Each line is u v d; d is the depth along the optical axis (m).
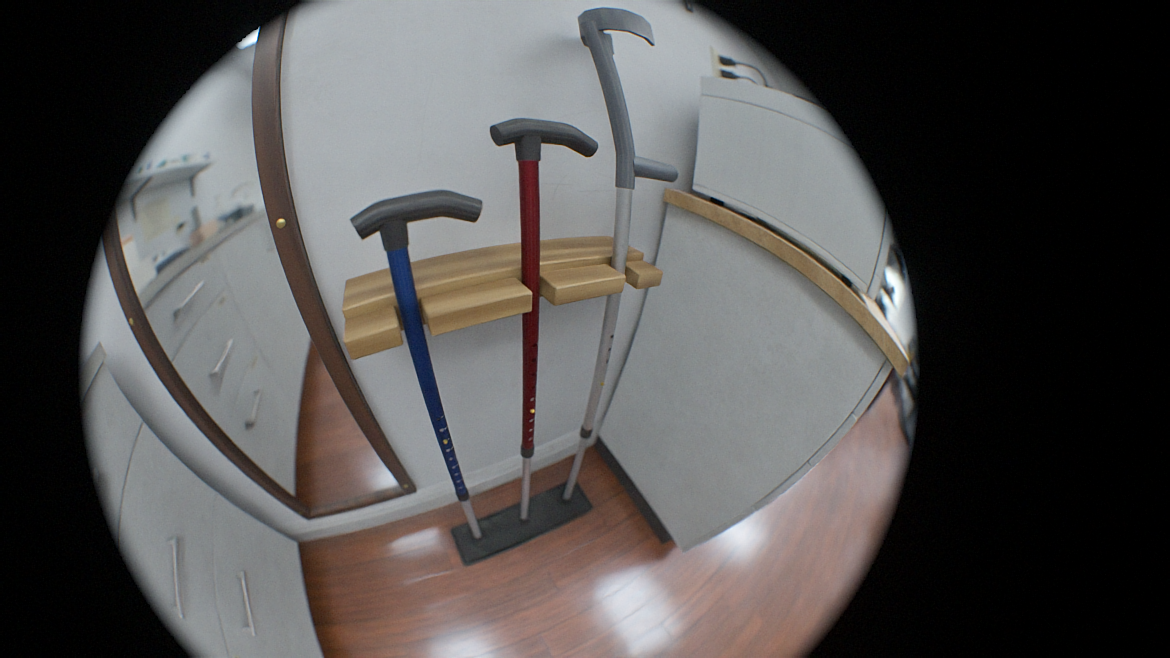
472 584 0.649
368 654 0.445
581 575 0.655
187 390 0.265
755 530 0.627
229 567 0.284
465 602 0.607
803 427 0.262
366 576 0.639
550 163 0.324
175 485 0.235
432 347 0.459
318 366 0.377
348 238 0.293
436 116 0.232
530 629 0.543
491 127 0.205
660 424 0.630
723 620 0.425
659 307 0.541
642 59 0.205
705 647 0.375
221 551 0.287
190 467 0.343
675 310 0.502
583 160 0.334
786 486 0.293
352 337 0.248
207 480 0.388
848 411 0.169
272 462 0.447
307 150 0.196
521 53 0.190
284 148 0.178
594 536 0.742
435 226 0.333
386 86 0.181
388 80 0.176
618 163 0.269
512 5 0.121
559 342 0.577
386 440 0.543
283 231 0.230
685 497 0.575
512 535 0.758
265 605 0.317
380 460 0.579
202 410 0.300
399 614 0.563
